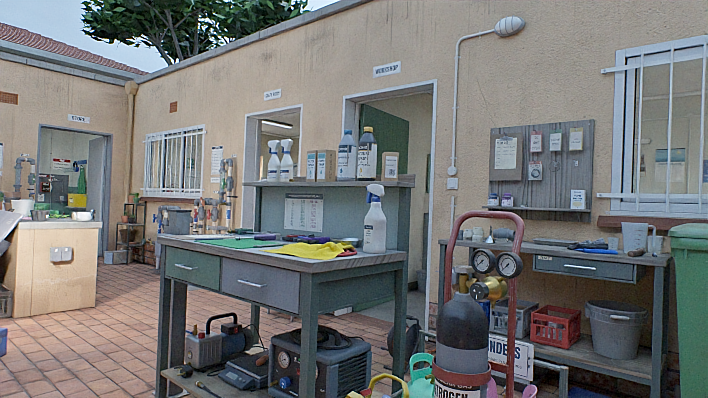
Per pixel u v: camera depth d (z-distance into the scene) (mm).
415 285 5343
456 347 1086
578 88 2647
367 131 1899
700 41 2266
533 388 1418
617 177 2495
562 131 2681
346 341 1775
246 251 1594
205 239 1957
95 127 6764
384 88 3635
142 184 6690
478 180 3055
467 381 1070
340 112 3961
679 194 2285
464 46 3161
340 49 3987
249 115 4894
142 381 2373
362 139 1889
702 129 2222
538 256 2311
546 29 2783
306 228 2227
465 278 1137
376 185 1701
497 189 2943
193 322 3537
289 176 2249
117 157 7027
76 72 6504
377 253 1672
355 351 1689
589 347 2348
